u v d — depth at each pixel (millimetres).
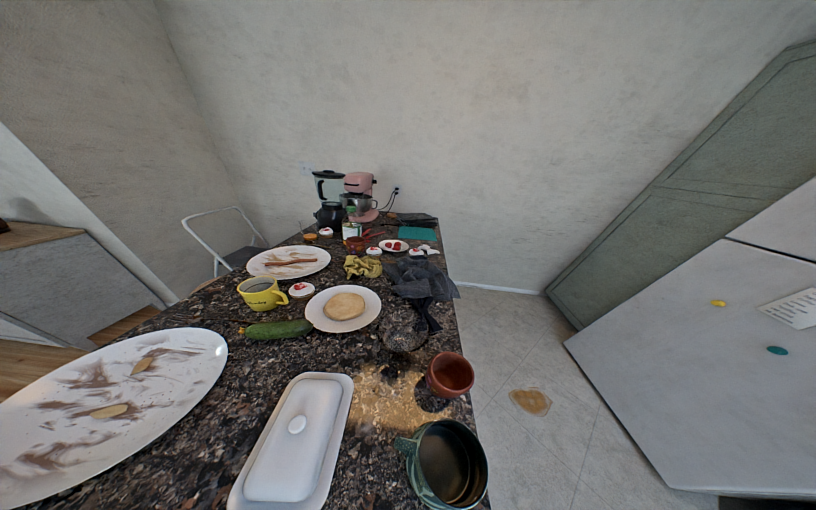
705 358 779
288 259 750
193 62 1066
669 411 844
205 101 1179
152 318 463
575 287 1612
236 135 1286
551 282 1877
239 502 237
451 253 1760
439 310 587
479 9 860
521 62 953
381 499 256
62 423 286
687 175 1076
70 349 1079
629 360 1019
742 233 756
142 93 963
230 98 1157
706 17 819
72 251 939
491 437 919
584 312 1490
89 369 347
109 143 897
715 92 958
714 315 780
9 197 877
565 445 920
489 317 1641
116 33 852
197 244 1363
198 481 254
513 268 1807
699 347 800
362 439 307
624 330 1069
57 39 728
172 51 1036
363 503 251
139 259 1082
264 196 1560
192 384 344
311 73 1051
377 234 1054
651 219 1196
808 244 627
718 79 929
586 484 811
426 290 603
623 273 1284
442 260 881
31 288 854
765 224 711
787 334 629
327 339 460
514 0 836
